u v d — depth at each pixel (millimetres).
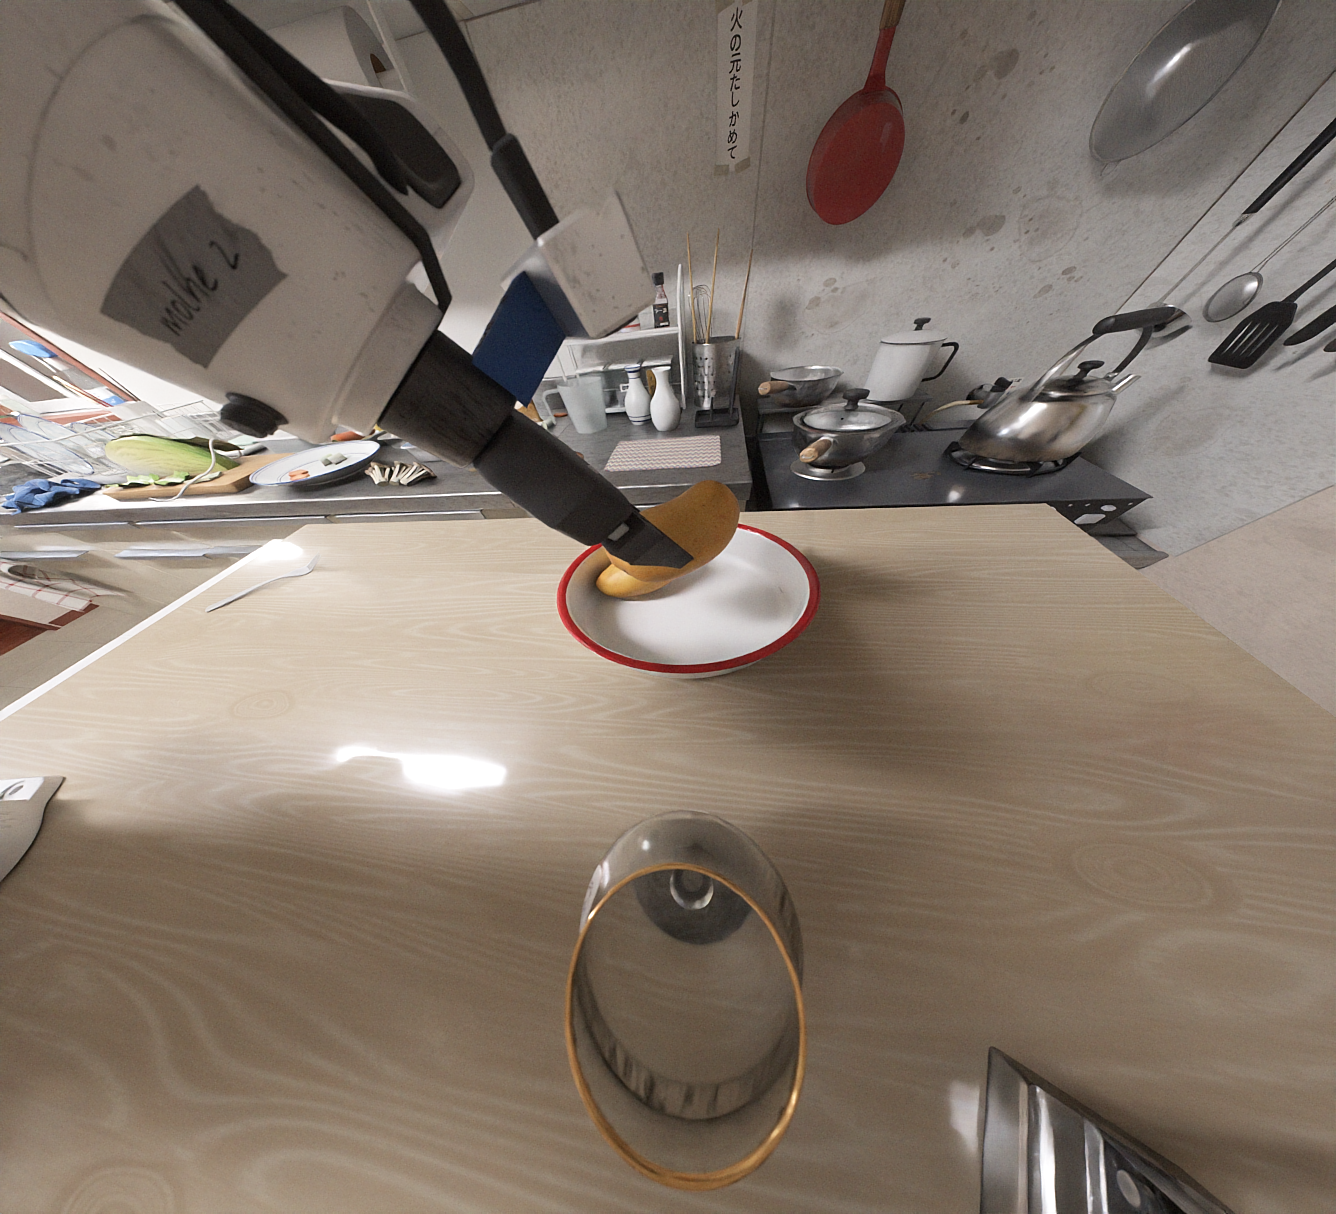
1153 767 205
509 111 527
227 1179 138
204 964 187
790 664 283
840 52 461
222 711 311
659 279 635
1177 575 580
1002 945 161
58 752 297
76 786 272
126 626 1692
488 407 115
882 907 175
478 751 257
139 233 59
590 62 484
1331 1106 125
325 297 73
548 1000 164
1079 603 296
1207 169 519
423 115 93
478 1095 147
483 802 231
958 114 496
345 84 80
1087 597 299
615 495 120
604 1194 128
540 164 572
